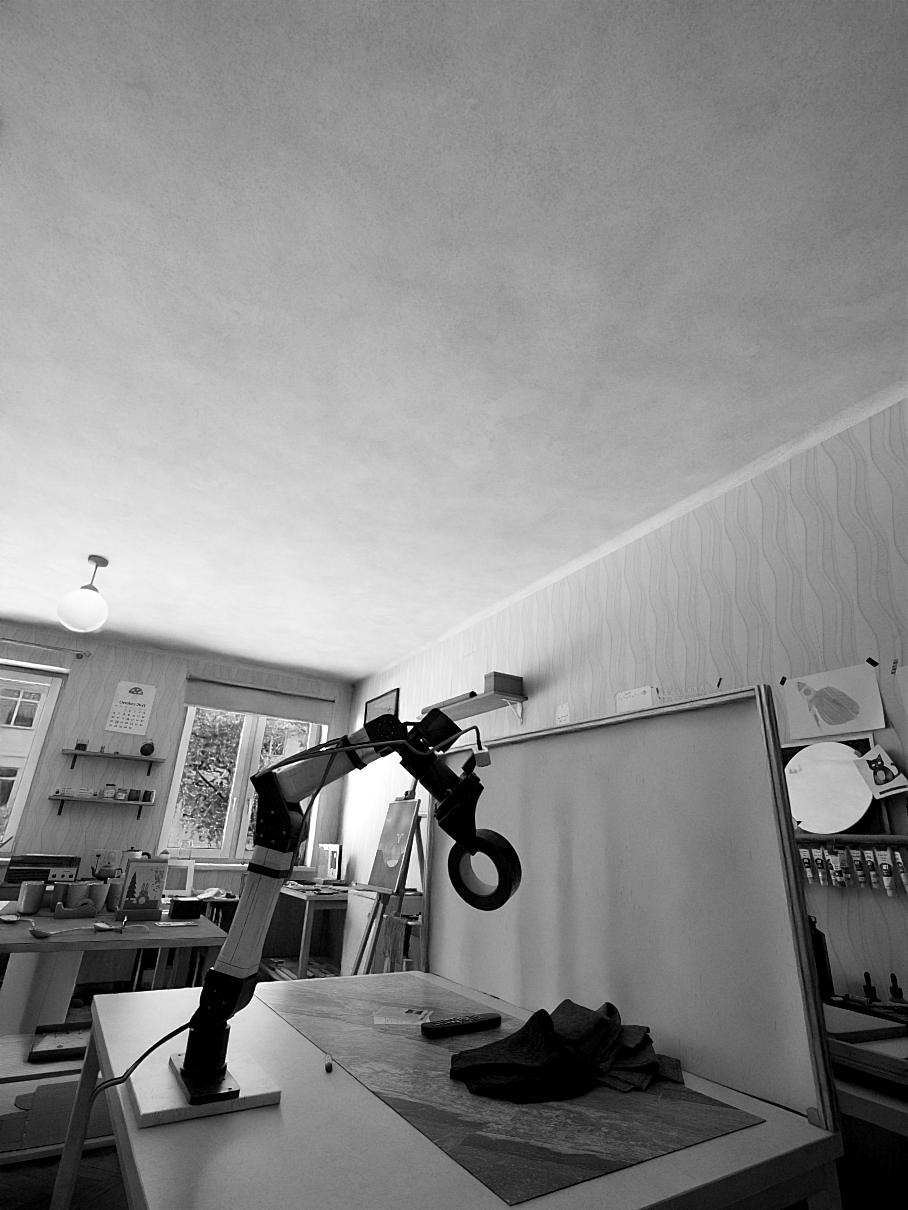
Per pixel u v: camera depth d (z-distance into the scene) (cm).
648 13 112.1
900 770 172.5
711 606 243.0
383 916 294.2
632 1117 89.1
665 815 127.1
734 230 150.1
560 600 332.3
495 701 343.6
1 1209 181.6
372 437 233.2
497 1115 87.7
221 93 127.2
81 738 465.8
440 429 226.9
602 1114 89.6
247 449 244.0
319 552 328.7
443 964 180.7
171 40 119.1
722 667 232.0
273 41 118.5
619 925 130.5
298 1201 64.9
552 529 294.0
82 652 472.1
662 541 275.0
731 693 118.3
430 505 278.1
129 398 218.3
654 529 281.2
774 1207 78.3
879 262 156.4
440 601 387.1
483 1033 125.9
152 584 381.6
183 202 149.6
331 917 511.9
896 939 164.2
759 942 105.3
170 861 468.3
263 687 545.1
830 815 179.1
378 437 233.1
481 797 184.1
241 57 121.2
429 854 198.4
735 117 127.2
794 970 99.2
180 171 142.6
